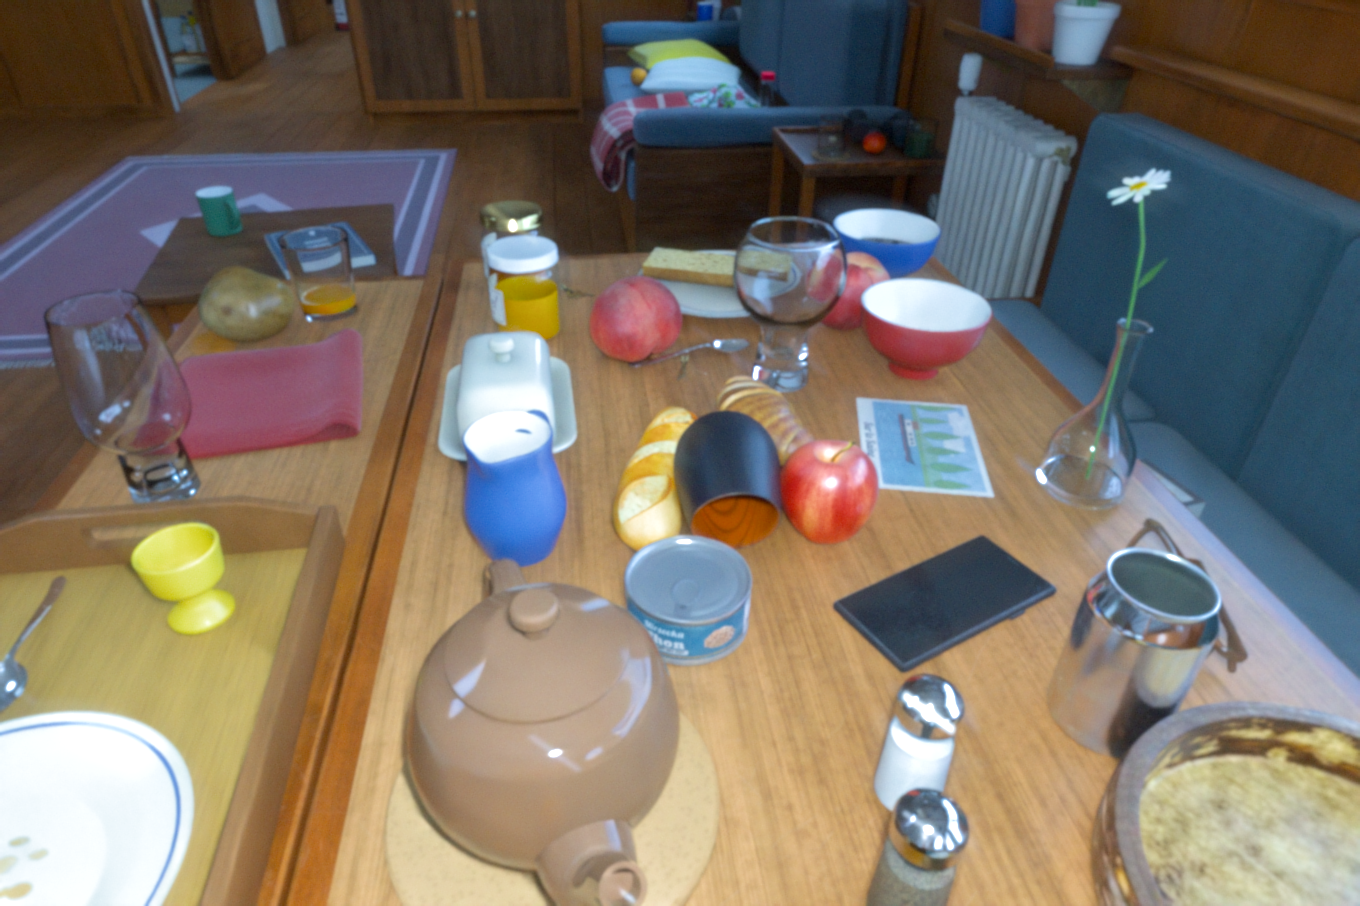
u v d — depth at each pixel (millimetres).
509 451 638
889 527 675
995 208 1871
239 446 750
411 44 4467
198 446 746
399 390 847
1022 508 697
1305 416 1123
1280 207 1146
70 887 415
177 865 410
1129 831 408
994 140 1875
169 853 416
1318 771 474
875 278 925
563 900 363
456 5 4393
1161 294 1373
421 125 4744
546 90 4669
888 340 828
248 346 921
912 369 857
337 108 5066
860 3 2451
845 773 489
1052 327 1630
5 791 456
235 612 578
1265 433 1193
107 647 551
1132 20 1588
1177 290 1336
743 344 922
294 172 3971
